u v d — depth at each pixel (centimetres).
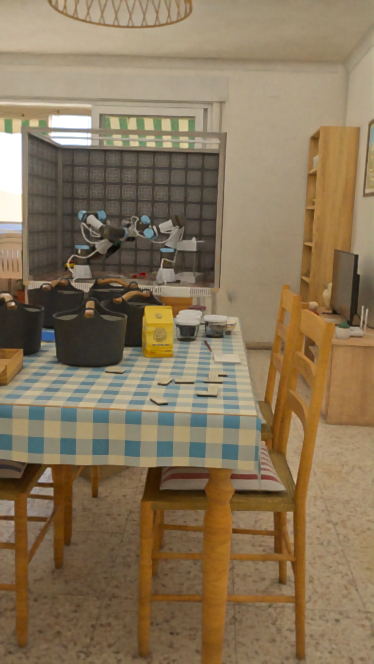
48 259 464.2
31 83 552.1
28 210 409.2
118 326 173.3
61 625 181.8
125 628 181.5
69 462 137.9
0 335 178.9
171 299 264.7
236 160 556.5
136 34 474.4
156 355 187.6
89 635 177.9
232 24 441.9
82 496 265.8
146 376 164.9
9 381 153.6
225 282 575.6
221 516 144.9
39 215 435.4
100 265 494.1
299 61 533.4
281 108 547.1
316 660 171.0
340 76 540.3
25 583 168.5
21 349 168.8
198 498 163.5
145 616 167.0
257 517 252.5
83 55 540.6
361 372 367.1
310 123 548.1
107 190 483.8
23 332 181.0
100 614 187.5
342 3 392.1
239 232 567.2
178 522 246.0
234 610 191.8
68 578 205.5
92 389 150.8
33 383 154.3
